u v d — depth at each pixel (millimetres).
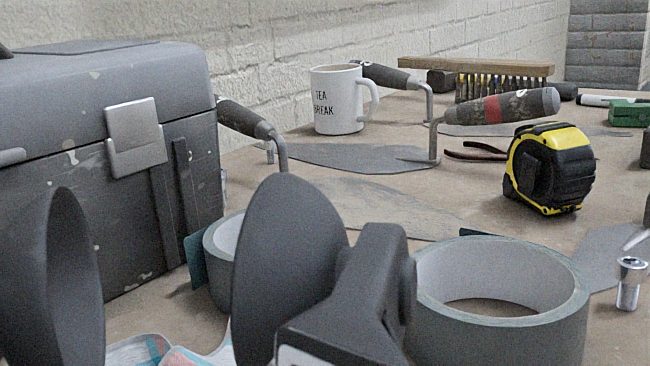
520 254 359
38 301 82
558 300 340
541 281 352
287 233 86
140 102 394
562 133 476
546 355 284
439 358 302
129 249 418
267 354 84
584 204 520
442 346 298
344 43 1224
